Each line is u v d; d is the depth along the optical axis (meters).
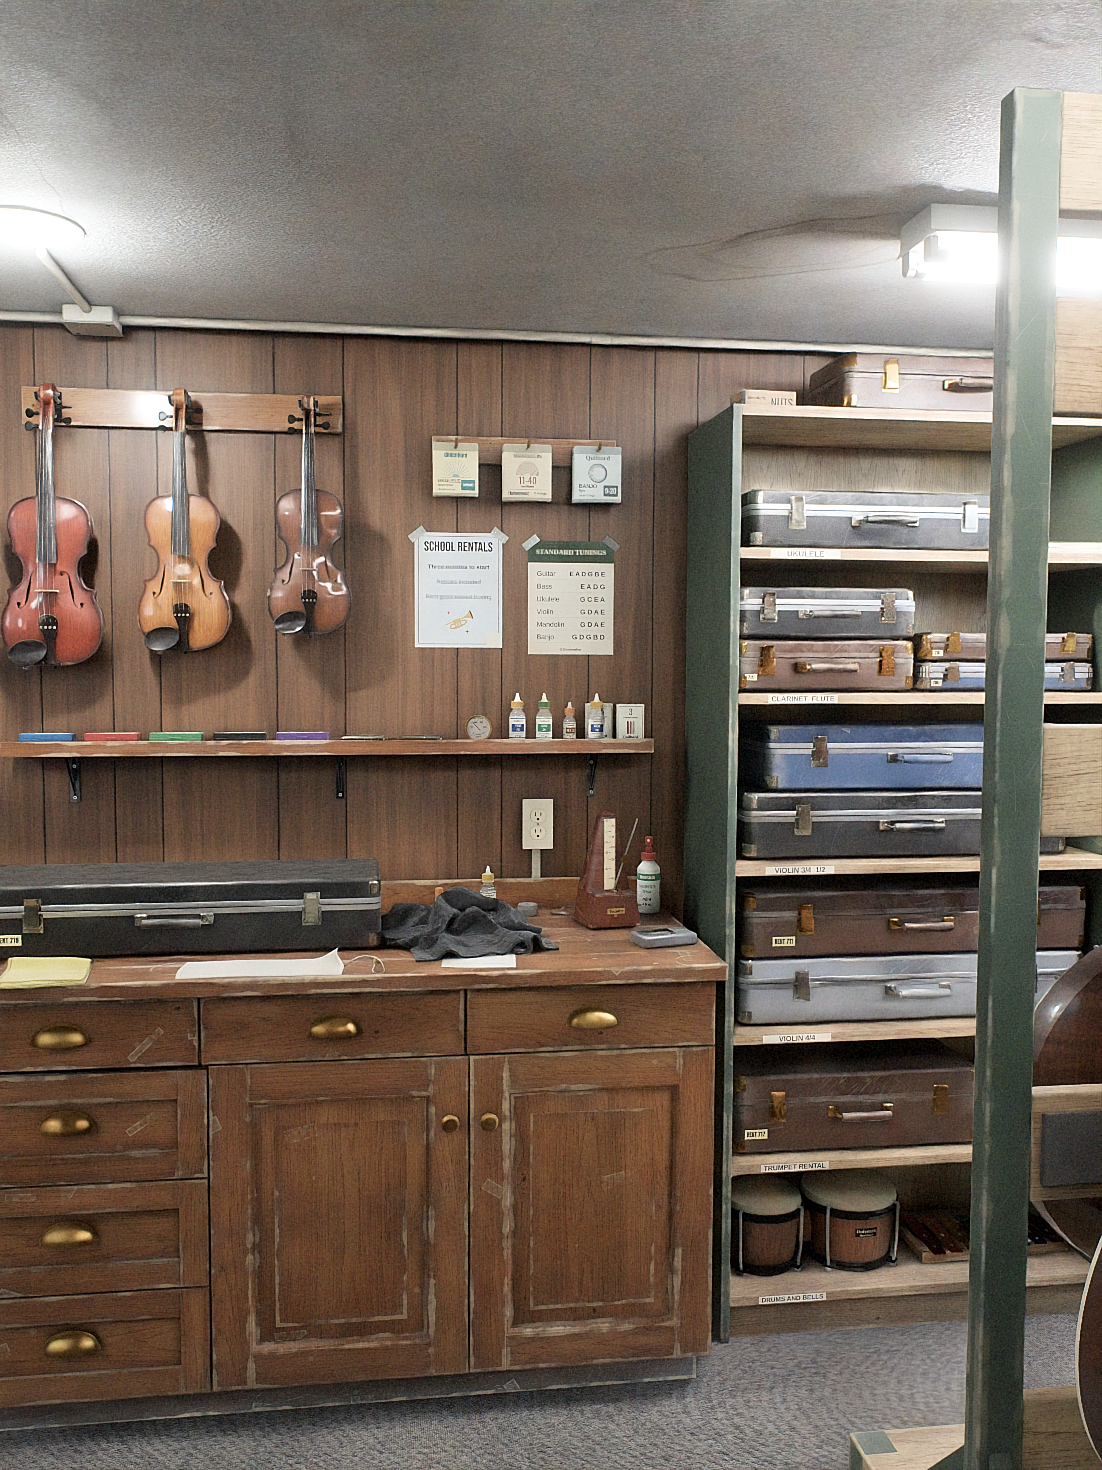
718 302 2.484
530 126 1.664
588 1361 2.387
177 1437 2.307
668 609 2.877
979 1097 1.003
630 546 2.856
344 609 2.673
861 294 2.426
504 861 2.864
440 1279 2.336
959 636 2.681
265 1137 2.279
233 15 1.379
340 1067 2.285
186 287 2.396
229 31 1.414
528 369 2.798
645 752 2.762
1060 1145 0.997
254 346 2.715
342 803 2.806
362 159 1.777
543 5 1.355
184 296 2.456
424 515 2.788
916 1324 2.708
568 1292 2.373
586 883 2.688
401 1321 2.334
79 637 2.614
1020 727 0.973
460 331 2.680
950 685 2.687
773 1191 2.772
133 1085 2.236
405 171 1.820
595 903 2.626
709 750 2.687
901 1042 2.884
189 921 2.339
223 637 2.666
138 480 2.700
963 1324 2.709
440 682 2.818
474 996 2.310
